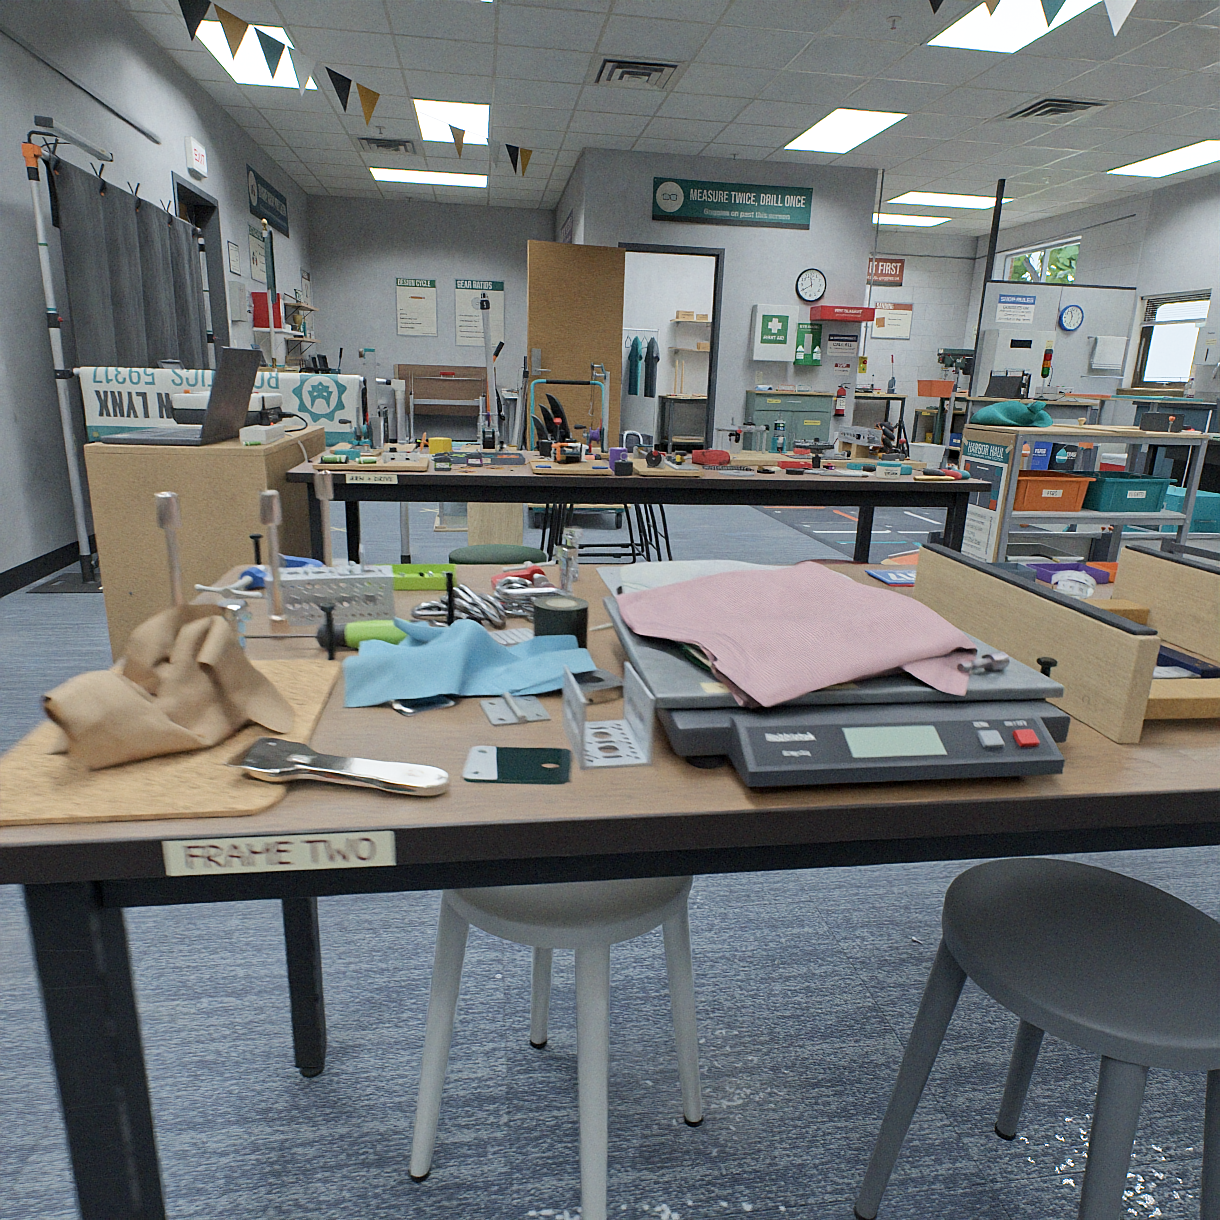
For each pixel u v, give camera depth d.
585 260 7.589
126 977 0.553
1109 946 0.864
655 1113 1.183
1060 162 7.439
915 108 6.113
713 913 1.629
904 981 1.461
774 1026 1.350
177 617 0.603
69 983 0.519
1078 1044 0.766
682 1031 1.113
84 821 0.473
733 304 8.015
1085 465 5.388
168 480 1.926
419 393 10.490
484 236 10.374
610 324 7.812
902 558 4.749
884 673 0.604
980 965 0.834
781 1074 1.257
